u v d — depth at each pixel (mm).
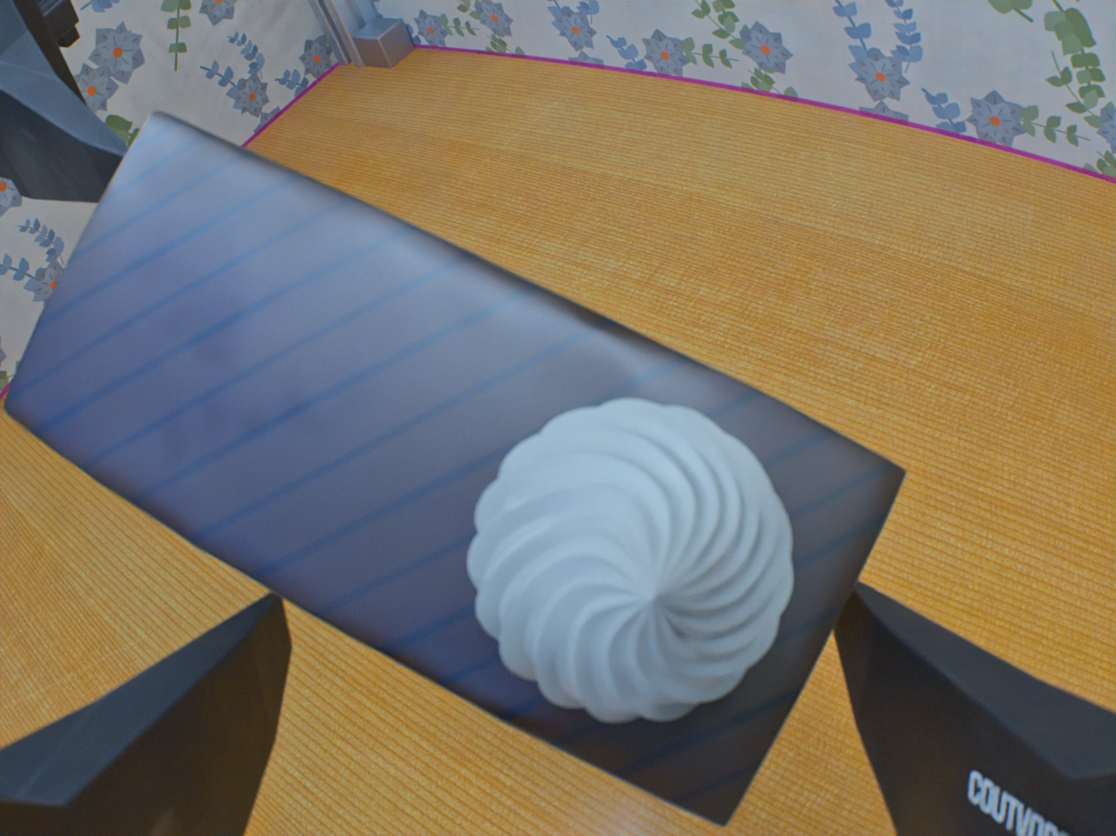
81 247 118
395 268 114
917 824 96
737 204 552
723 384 110
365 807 382
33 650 493
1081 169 488
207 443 113
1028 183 497
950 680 90
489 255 587
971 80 495
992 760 81
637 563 83
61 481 580
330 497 111
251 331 115
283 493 112
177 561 503
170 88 703
